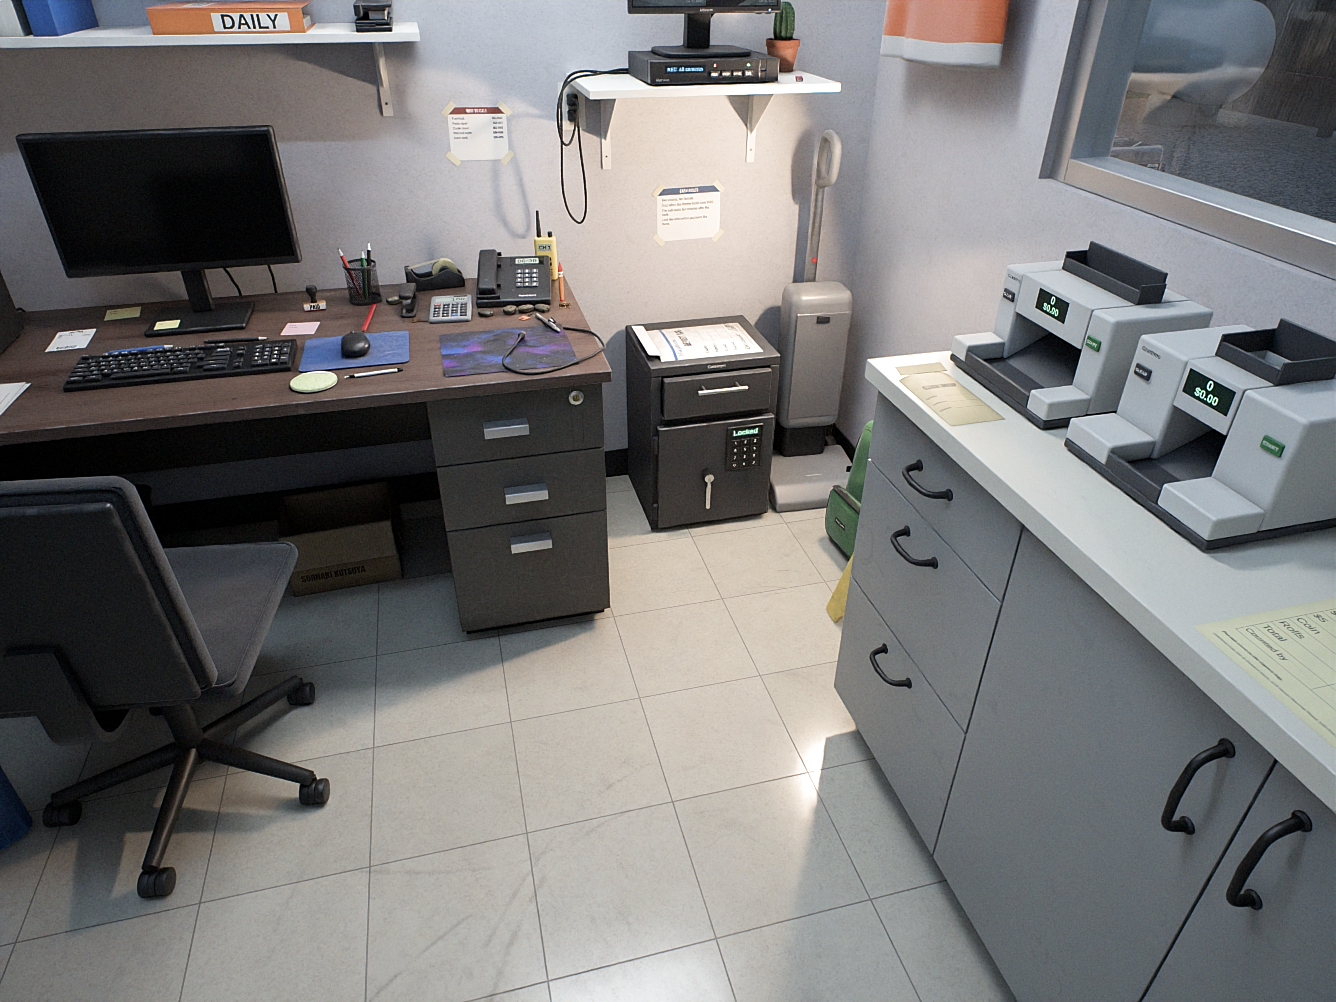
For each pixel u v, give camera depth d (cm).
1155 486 110.0
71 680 133.1
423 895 162.8
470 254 242.5
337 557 232.5
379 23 184.6
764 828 175.6
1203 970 98.7
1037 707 122.8
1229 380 106.3
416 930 157.0
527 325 209.1
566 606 221.8
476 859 169.3
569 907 161.0
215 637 155.0
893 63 236.1
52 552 119.4
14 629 126.9
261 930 156.9
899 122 237.1
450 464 192.4
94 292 223.4
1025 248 192.9
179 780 171.7
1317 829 82.3
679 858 169.8
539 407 190.7
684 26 213.6
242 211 199.6
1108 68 171.5
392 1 207.0
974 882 146.4
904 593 157.4
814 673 213.3
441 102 220.9
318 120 216.0
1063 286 135.6
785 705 204.2
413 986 148.6
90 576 122.6
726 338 250.6
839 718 200.9
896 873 167.3
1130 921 109.6
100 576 122.8
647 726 198.5
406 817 177.4
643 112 234.6
